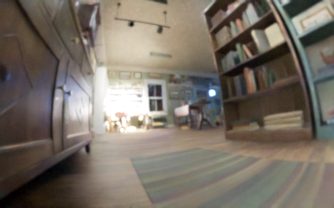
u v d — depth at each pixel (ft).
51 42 1.141
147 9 9.589
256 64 3.871
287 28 2.600
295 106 2.816
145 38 13.664
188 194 1.188
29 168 0.692
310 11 2.020
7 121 0.534
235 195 1.001
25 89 0.769
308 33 1.821
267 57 3.322
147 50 16.217
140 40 13.928
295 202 0.585
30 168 0.705
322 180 0.636
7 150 0.484
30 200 0.698
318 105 1.890
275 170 1.246
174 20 11.203
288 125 2.468
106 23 10.438
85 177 1.607
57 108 1.434
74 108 2.220
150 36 13.401
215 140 4.535
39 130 0.978
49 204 0.759
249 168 1.554
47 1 0.836
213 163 2.093
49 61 1.183
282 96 3.233
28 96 0.817
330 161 0.839
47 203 0.762
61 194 1.000
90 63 3.292
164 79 22.502
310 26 2.092
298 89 2.729
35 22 0.753
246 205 0.801
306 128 1.960
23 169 0.610
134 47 15.192
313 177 0.752
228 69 4.396
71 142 1.887
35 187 0.957
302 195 0.615
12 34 0.515
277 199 0.723
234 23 4.336
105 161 2.587
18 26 0.560
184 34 13.451
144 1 8.709
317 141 1.618
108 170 2.026
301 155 1.378
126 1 8.444
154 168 2.139
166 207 0.980
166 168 2.109
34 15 0.709
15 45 0.576
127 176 1.799
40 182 1.114
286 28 2.506
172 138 6.523
